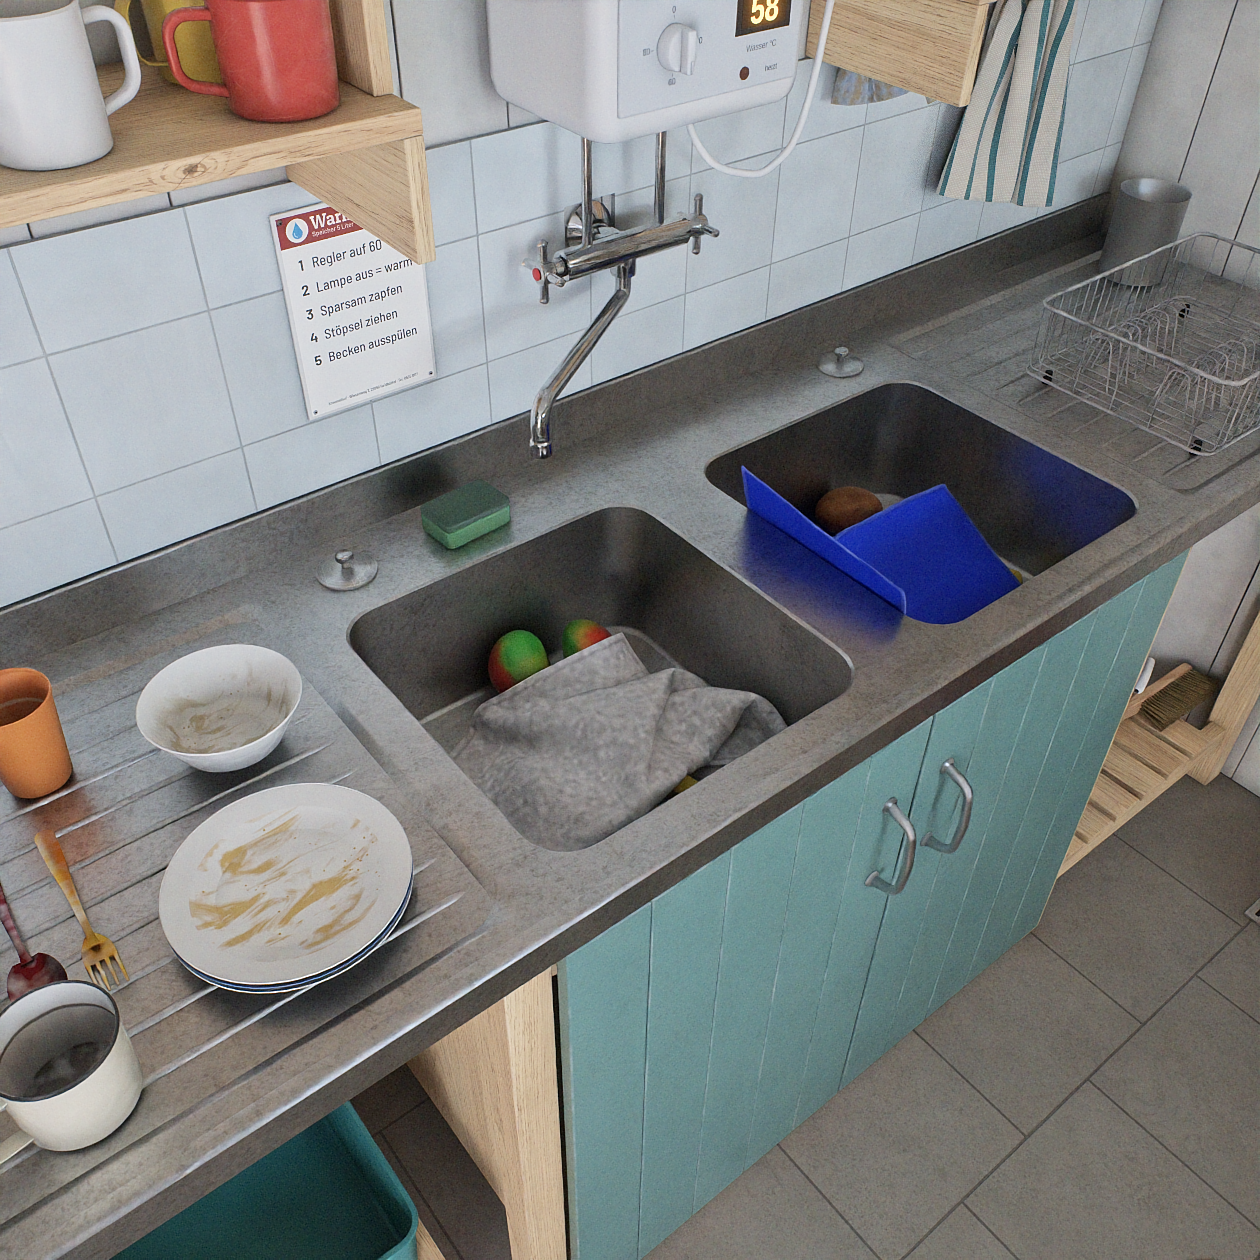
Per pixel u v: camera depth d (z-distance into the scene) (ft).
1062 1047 6.129
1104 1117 5.851
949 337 5.754
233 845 3.262
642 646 4.894
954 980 5.948
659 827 3.405
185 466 3.888
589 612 4.867
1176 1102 5.917
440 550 4.381
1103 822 6.556
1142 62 6.135
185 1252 4.775
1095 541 4.490
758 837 3.619
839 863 4.149
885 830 4.261
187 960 2.954
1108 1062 6.071
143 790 3.496
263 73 2.735
